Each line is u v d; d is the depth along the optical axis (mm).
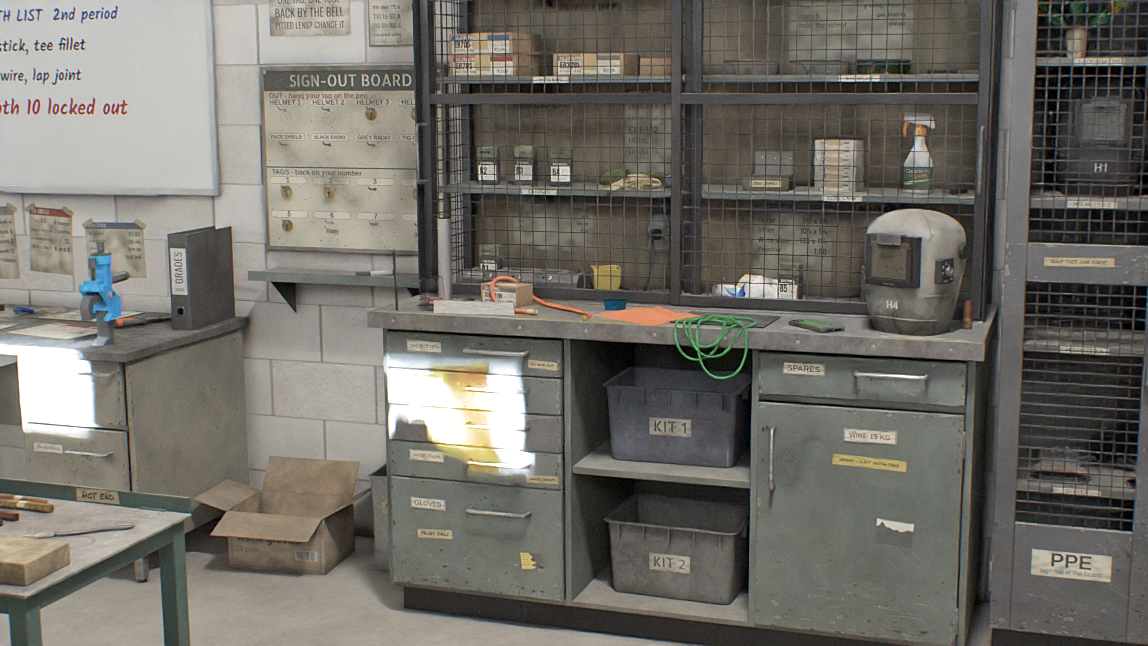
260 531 4620
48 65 5190
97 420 4518
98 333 4571
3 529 2547
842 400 3799
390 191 4804
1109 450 4088
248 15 4909
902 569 3796
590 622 4193
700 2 4041
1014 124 3702
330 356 5012
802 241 4402
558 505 4091
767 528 3900
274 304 5052
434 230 4431
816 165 3990
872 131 4283
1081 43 3791
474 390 4077
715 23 4384
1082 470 3898
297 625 4254
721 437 4040
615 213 4582
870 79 3903
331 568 4734
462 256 4410
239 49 4941
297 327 5037
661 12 4433
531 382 4058
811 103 3957
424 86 4352
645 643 4104
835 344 3731
